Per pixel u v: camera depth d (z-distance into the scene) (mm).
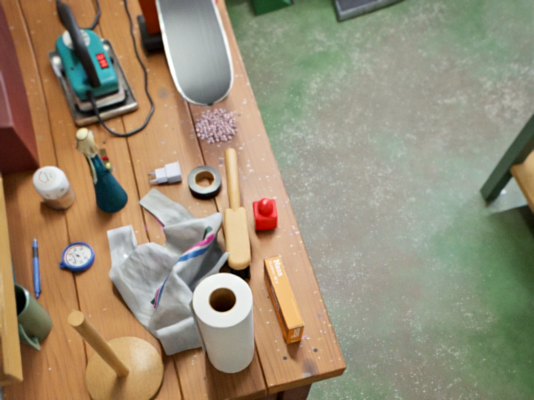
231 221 865
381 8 2372
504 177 1868
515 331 1781
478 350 1755
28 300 768
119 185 924
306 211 1980
